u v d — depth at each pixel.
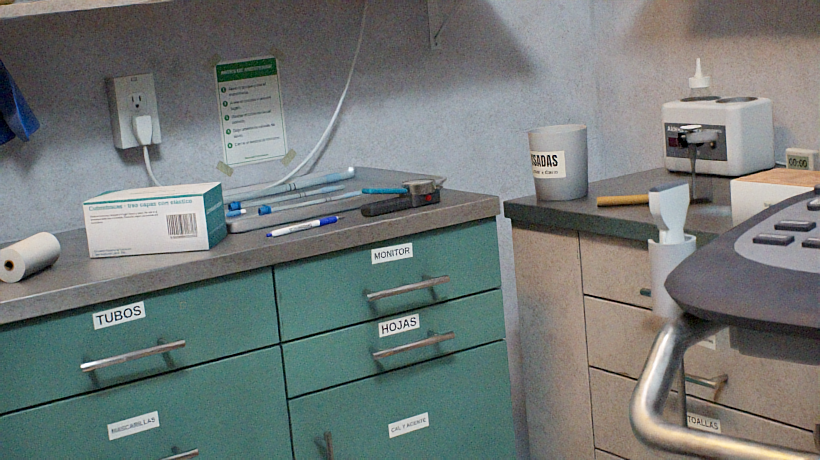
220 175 2.451
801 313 1.162
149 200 2.001
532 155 2.365
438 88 2.687
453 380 2.219
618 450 2.269
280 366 2.044
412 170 2.671
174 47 2.382
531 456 2.488
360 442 2.133
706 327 1.289
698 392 2.078
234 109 2.453
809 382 1.883
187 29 2.392
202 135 2.425
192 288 1.956
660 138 2.775
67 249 2.126
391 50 2.621
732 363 2.005
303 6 2.510
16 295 1.823
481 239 2.224
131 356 1.868
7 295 1.828
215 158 2.442
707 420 2.071
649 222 2.093
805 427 1.903
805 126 2.447
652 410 1.212
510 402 2.286
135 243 2.015
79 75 2.295
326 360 2.086
